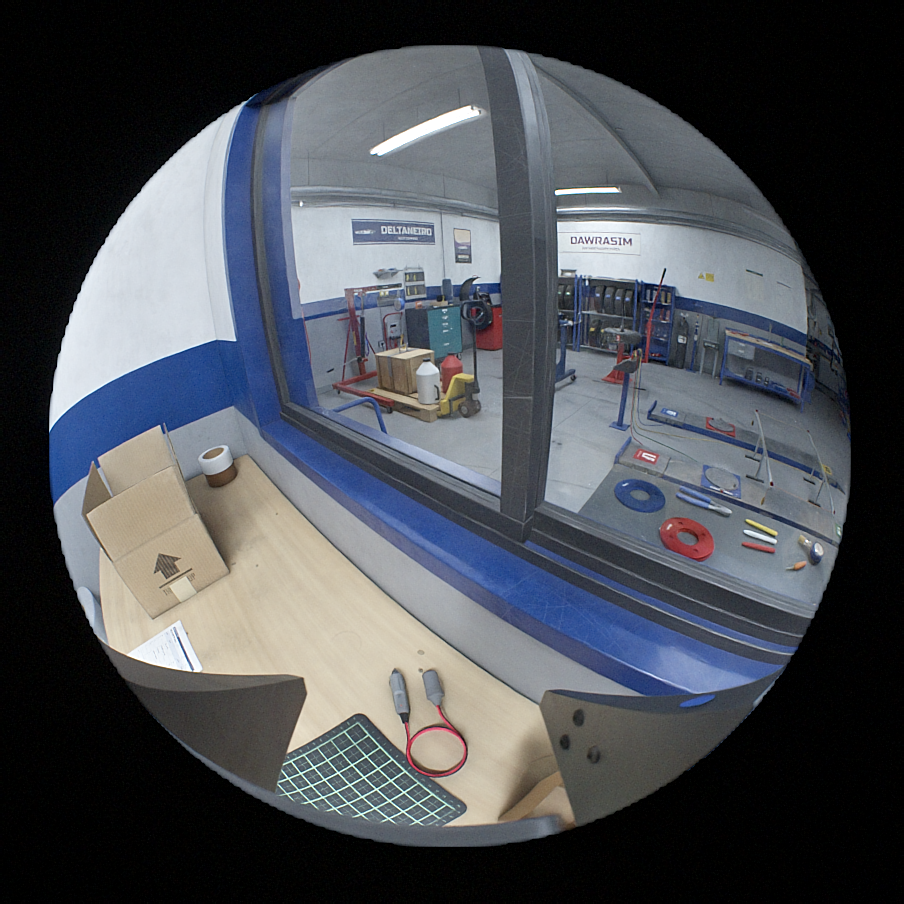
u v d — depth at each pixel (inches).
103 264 18.56
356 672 17.26
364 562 23.92
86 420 24.23
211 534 28.52
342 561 25.93
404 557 18.38
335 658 18.07
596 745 2.24
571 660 11.76
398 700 15.14
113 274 21.36
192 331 33.98
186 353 34.26
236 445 43.32
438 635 20.07
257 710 2.25
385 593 23.04
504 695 15.69
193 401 36.82
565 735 2.88
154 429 26.10
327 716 14.38
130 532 16.38
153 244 24.82
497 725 14.03
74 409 21.94
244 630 19.23
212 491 35.60
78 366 21.06
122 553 15.82
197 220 28.33
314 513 28.55
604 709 2.39
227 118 17.73
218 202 22.52
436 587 17.16
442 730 13.95
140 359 29.35
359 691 16.09
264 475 38.63
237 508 32.53
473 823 8.29
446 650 18.71
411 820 8.46
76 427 22.76
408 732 13.47
